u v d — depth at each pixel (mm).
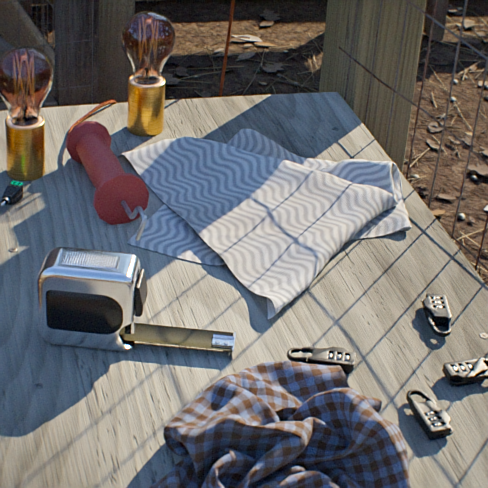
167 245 1072
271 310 993
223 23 3229
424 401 903
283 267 1043
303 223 1099
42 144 1153
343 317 994
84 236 1079
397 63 1402
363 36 1361
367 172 1168
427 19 3230
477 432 874
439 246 1105
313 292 1024
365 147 1273
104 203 1082
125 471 814
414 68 1416
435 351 960
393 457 803
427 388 917
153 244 1072
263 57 3031
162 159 1201
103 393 887
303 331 973
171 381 905
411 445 857
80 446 833
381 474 812
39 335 944
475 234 2325
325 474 822
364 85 1399
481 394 914
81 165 1196
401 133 1461
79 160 1193
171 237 1084
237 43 3105
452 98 2876
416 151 2621
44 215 1106
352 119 1332
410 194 1189
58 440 837
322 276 1047
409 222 1122
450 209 2405
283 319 986
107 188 1076
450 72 3040
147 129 1256
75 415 862
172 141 1217
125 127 1277
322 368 906
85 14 2292
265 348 950
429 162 2580
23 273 1020
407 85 1425
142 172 1186
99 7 2352
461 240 2301
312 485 791
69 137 1177
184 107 1330
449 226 2345
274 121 1313
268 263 1049
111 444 838
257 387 868
